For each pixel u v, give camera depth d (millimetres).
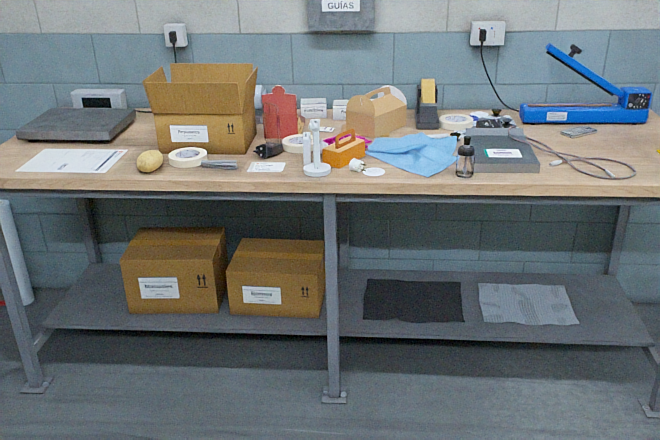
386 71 2613
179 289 2610
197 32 2603
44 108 2799
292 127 2362
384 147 2225
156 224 3012
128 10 2586
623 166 2082
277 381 2566
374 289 2781
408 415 2387
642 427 2319
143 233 2753
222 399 2483
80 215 2938
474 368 2612
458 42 2541
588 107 2436
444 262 2982
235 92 2135
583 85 2578
